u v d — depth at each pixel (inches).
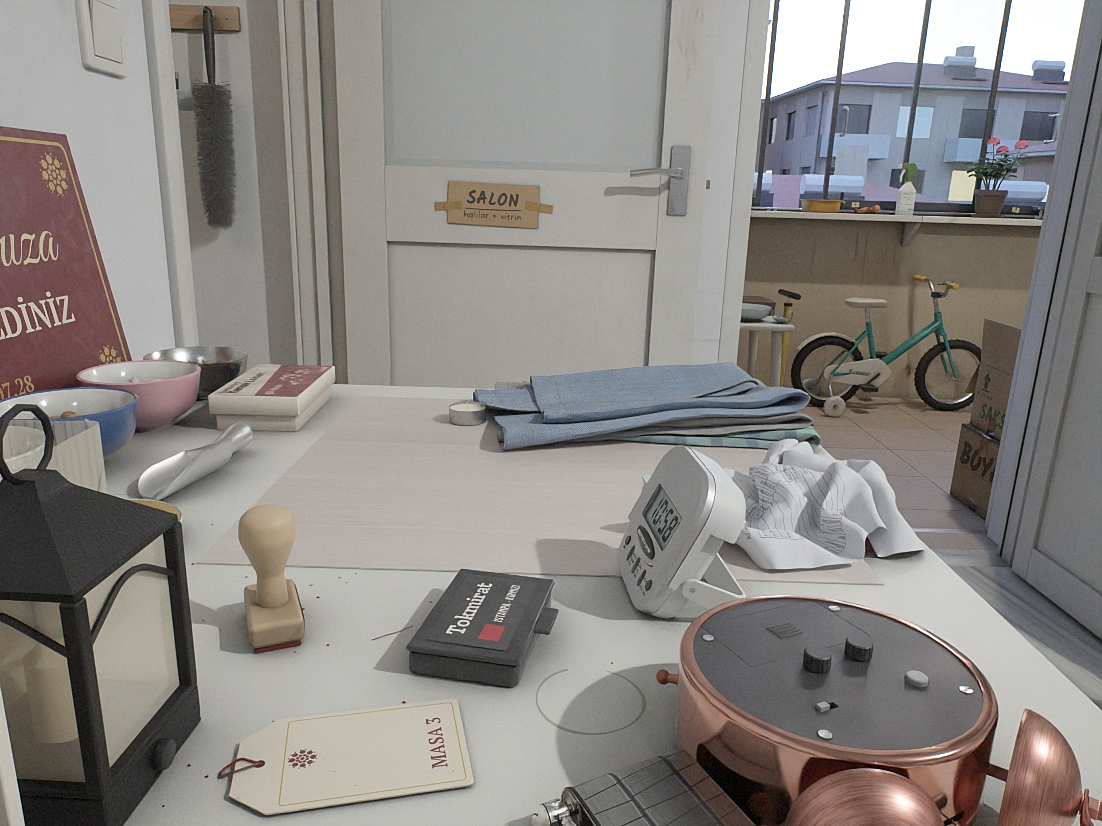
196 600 17.16
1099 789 12.37
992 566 87.34
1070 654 70.41
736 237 78.21
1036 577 81.23
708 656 12.39
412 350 76.64
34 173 28.89
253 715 13.48
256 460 26.12
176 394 28.23
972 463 103.46
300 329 77.43
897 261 156.48
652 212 71.76
